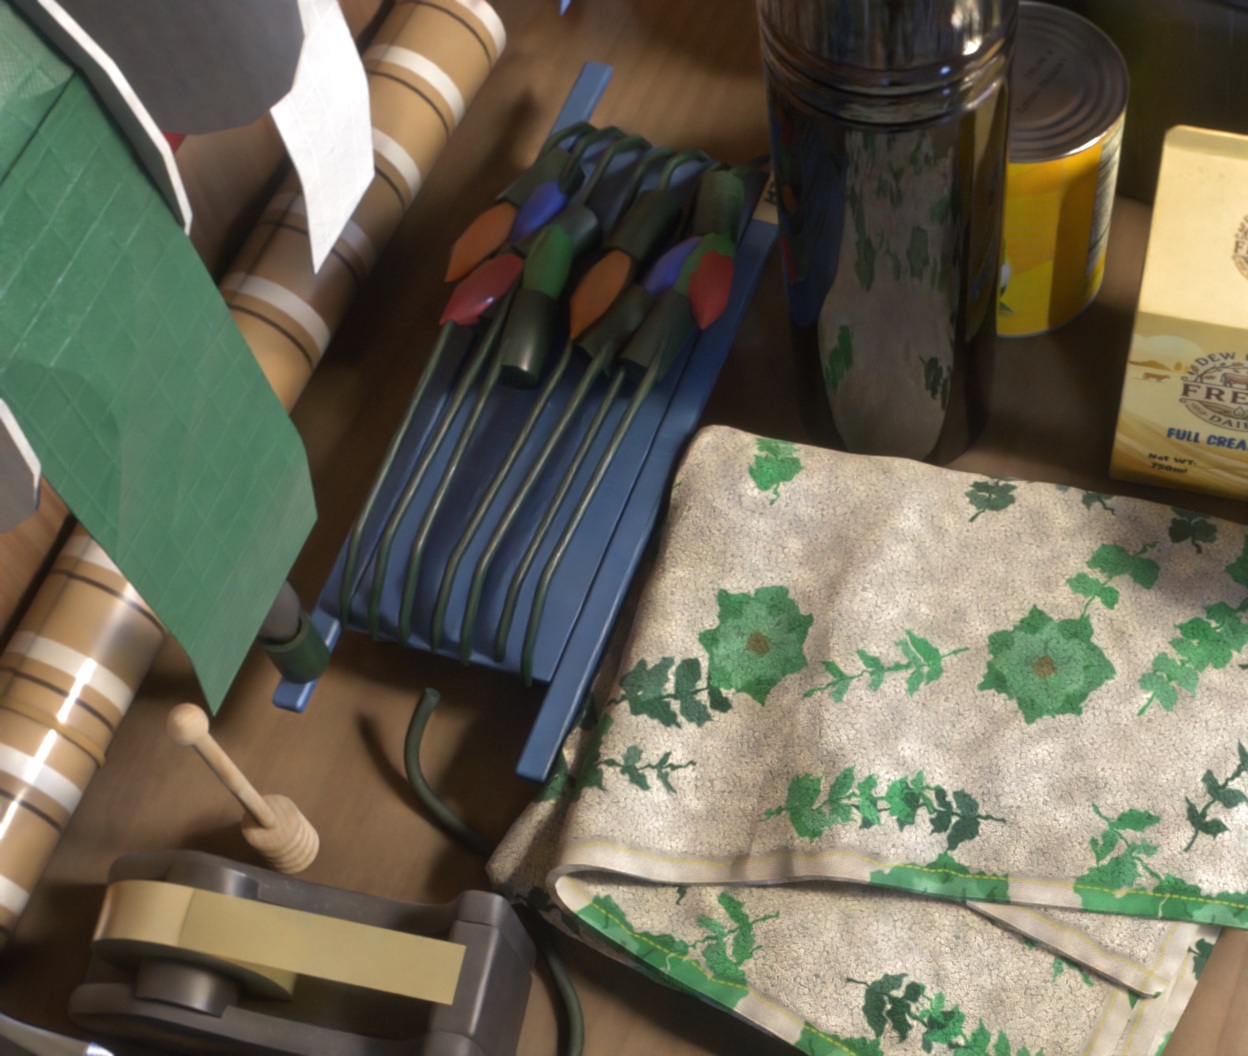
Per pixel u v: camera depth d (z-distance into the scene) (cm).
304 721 64.8
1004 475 68.7
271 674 65.5
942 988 59.7
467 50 71.3
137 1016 56.1
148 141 21.0
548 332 64.3
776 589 63.0
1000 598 63.3
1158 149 69.9
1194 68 65.4
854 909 60.4
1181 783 61.1
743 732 61.5
